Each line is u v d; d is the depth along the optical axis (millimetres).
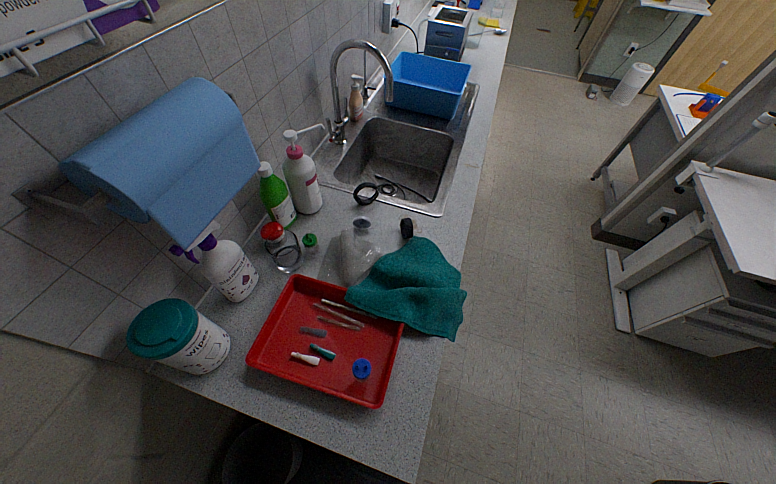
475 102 1324
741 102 1231
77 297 454
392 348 671
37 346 429
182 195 440
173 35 478
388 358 661
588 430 1376
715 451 1354
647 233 1875
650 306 1590
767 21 2587
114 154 364
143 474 716
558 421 1391
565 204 2230
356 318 713
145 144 386
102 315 499
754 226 1185
